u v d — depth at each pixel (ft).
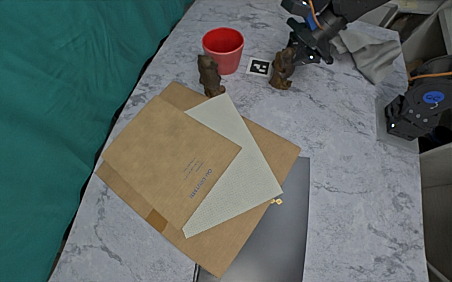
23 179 0.941
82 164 1.371
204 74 1.418
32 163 0.979
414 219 1.241
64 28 0.942
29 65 0.836
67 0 0.910
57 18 0.892
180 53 1.909
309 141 1.514
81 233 1.315
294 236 1.230
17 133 0.847
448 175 2.693
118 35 1.389
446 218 2.880
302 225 1.253
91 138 1.443
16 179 0.904
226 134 1.508
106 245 1.285
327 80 1.724
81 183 1.435
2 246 0.928
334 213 1.311
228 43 1.713
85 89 1.273
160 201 1.367
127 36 1.506
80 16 1.003
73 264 1.230
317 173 1.422
